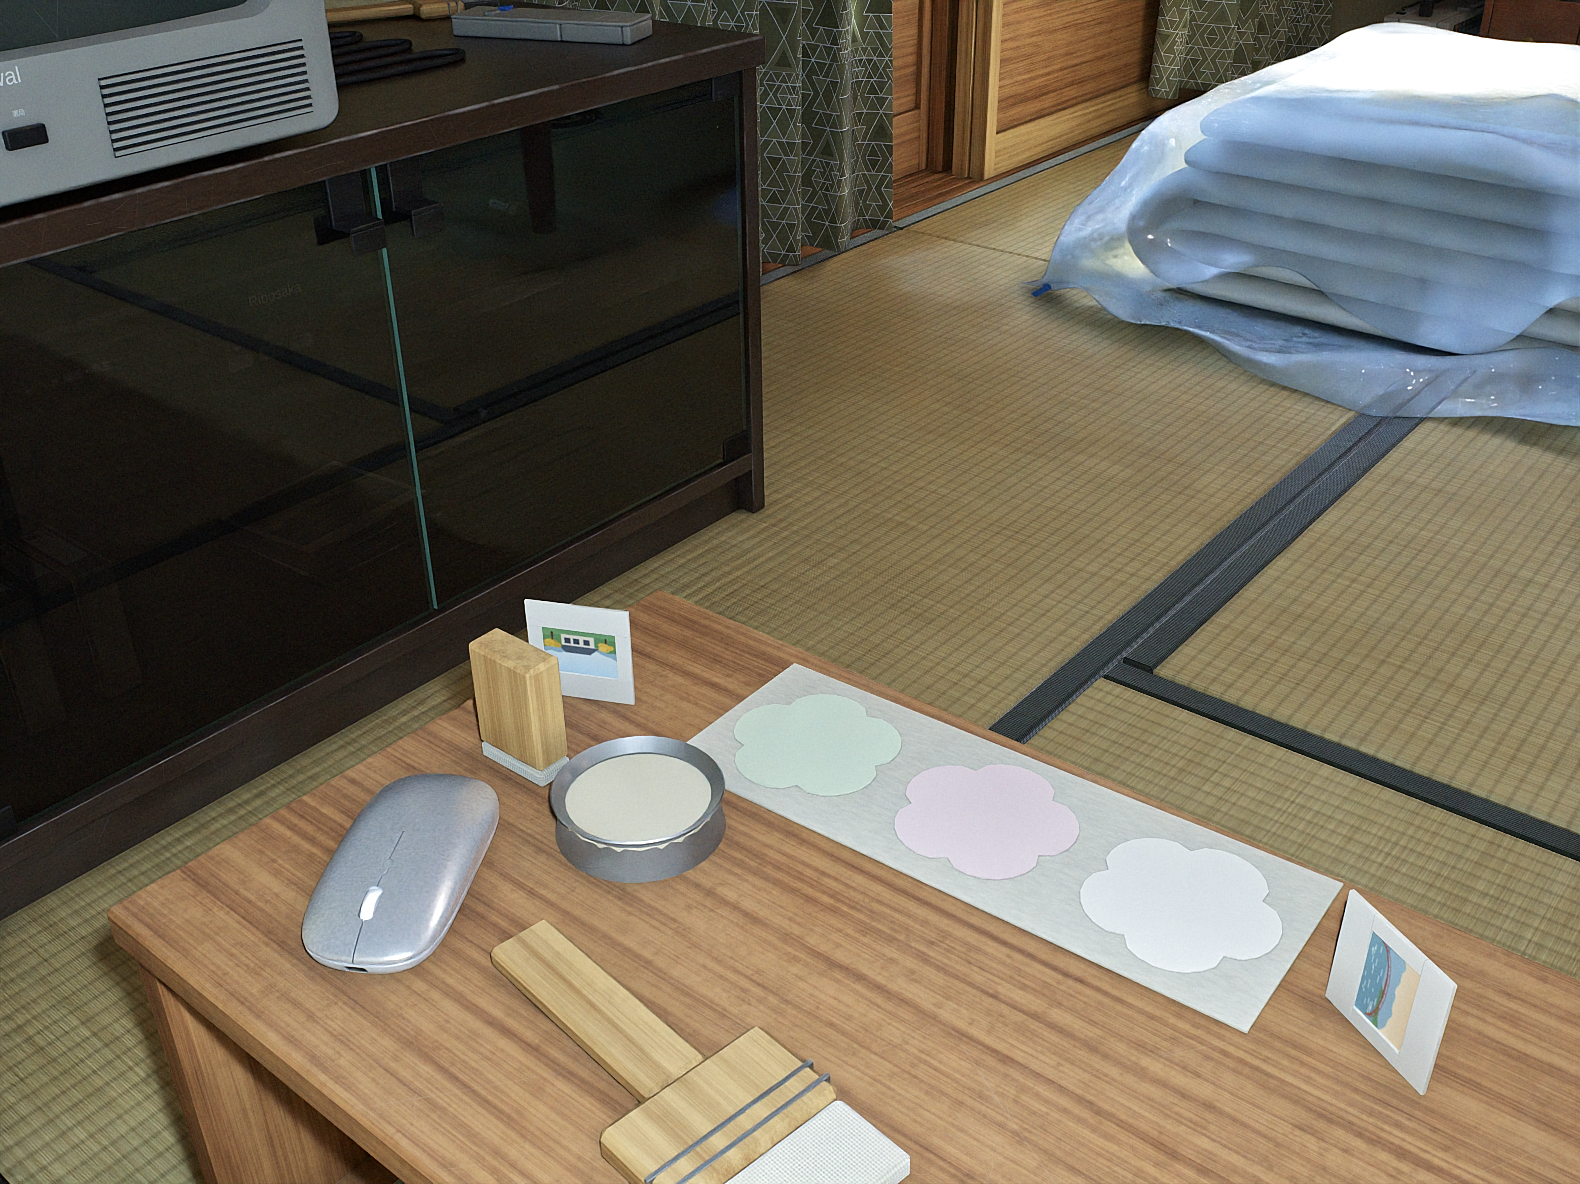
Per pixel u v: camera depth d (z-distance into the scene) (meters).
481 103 1.124
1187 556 1.486
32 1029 0.966
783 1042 0.547
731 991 0.569
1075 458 1.677
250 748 1.180
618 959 0.585
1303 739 1.220
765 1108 0.505
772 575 1.461
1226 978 0.569
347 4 1.563
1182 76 3.010
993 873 0.622
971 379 1.875
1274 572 1.454
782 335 2.013
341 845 0.617
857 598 1.422
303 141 1.032
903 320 2.056
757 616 1.396
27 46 0.861
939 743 0.701
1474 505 1.569
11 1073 0.935
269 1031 0.554
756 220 1.429
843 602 1.416
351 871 0.598
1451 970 0.573
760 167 1.962
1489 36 3.049
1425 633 1.356
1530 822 1.125
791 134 2.003
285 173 1.014
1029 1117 0.516
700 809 0.639
